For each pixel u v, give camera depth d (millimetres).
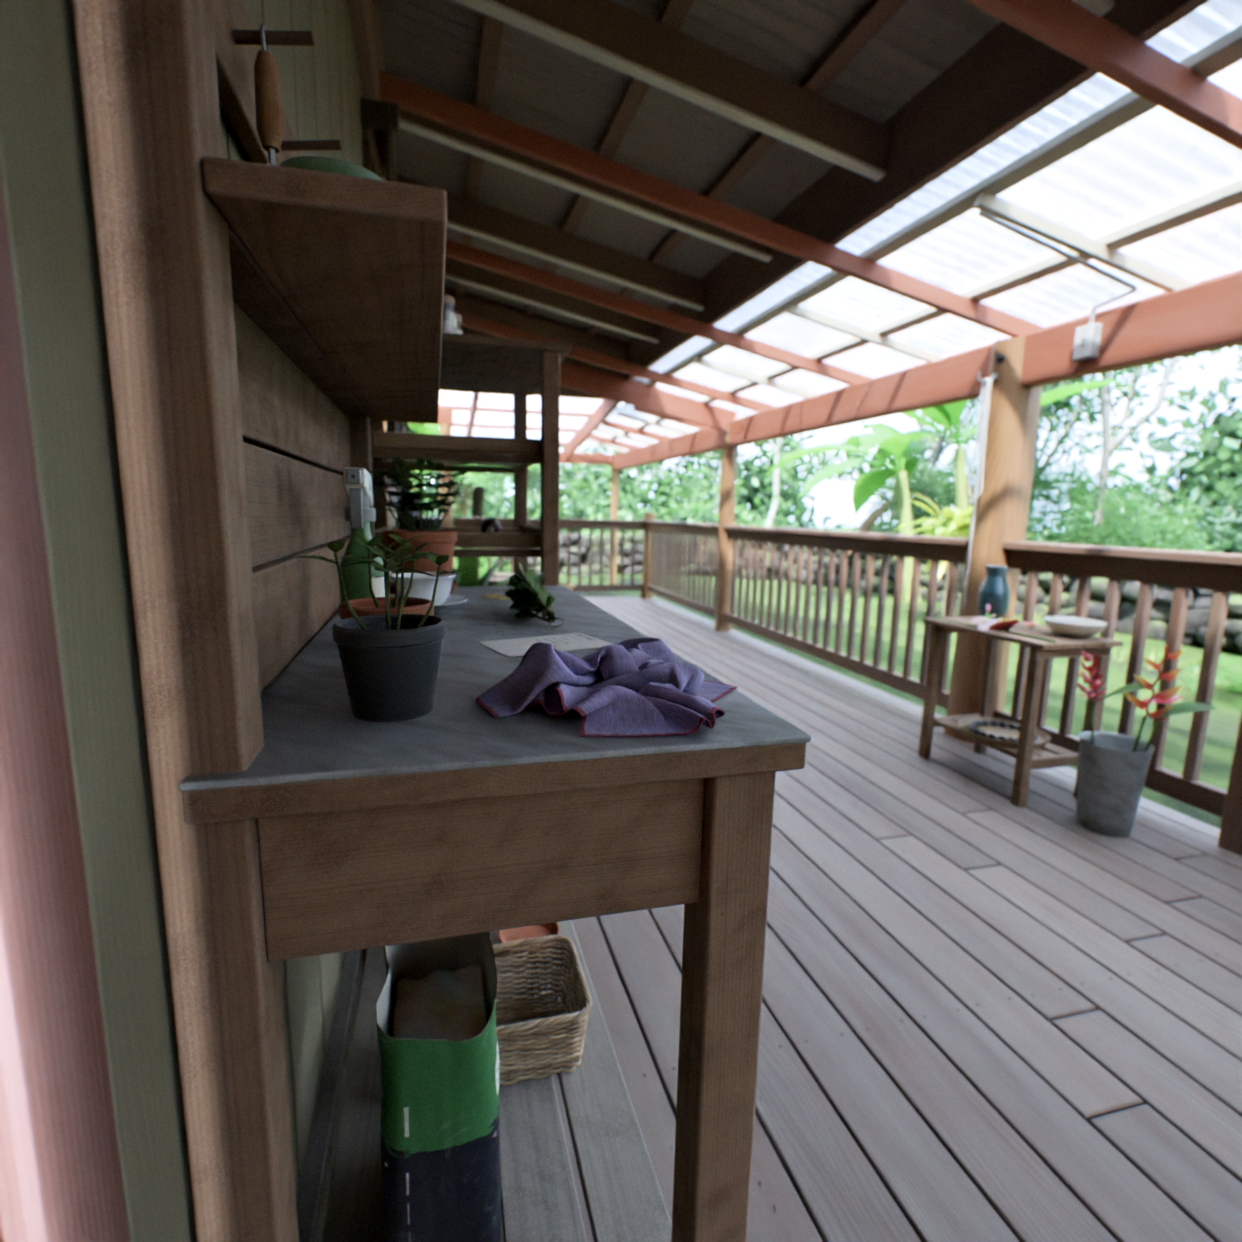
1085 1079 1272
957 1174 1083
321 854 470
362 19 1736
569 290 3588
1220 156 1841
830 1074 1272
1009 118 1817
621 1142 891
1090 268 2324
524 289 4364
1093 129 1778
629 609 7238
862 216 2441
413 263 482
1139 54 1495
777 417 4930
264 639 629
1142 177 1990
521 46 2343
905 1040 1358
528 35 2280
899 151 2242
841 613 4282
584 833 519
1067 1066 1301
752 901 552
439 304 578
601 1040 1062
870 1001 1465
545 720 550
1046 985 1526
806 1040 1353
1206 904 1861
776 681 4248
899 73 2117
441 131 2663
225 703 424
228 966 451
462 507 11774
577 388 5378
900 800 2510
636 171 2419
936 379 3368
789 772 2756
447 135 2671
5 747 264
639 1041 1342
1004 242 2452
